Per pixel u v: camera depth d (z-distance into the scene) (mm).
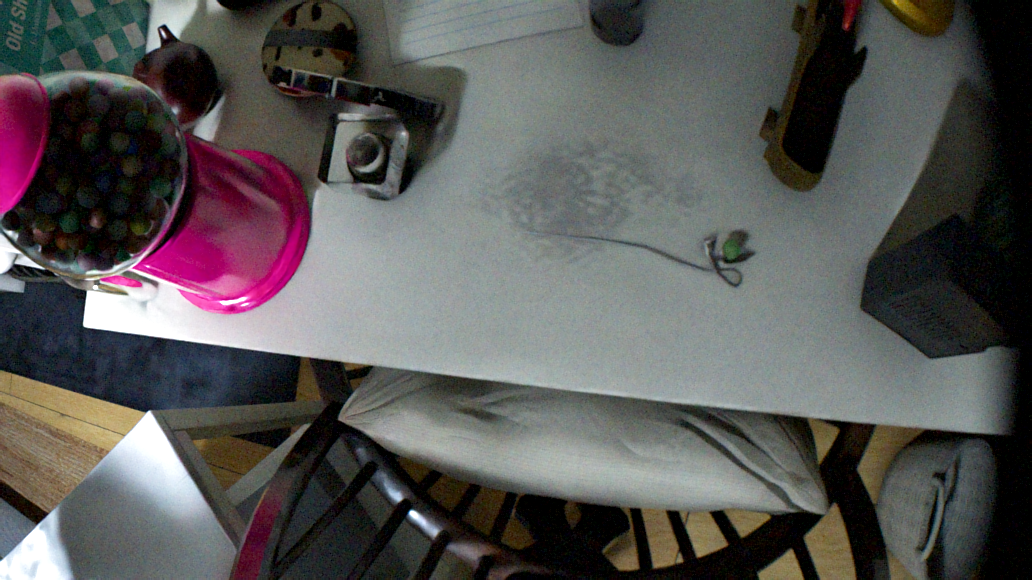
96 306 582
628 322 213
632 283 212
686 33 171
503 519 374
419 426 365
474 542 347
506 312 274
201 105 457
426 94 323
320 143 390
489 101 286
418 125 327
